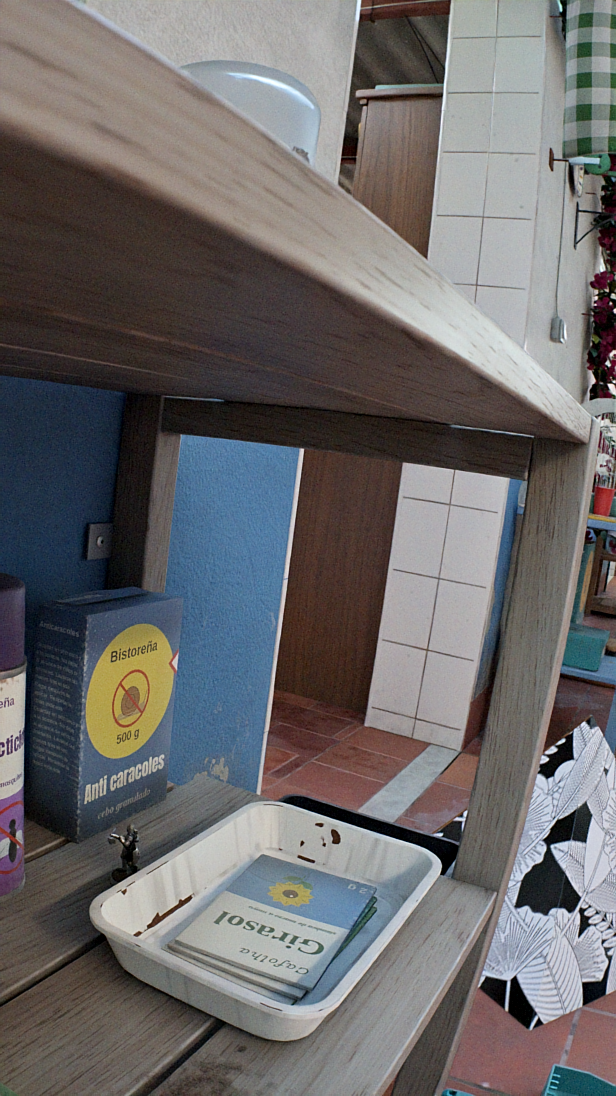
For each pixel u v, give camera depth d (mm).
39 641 526
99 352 295
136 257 120
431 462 531
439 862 492
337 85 857
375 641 2351
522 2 1818
